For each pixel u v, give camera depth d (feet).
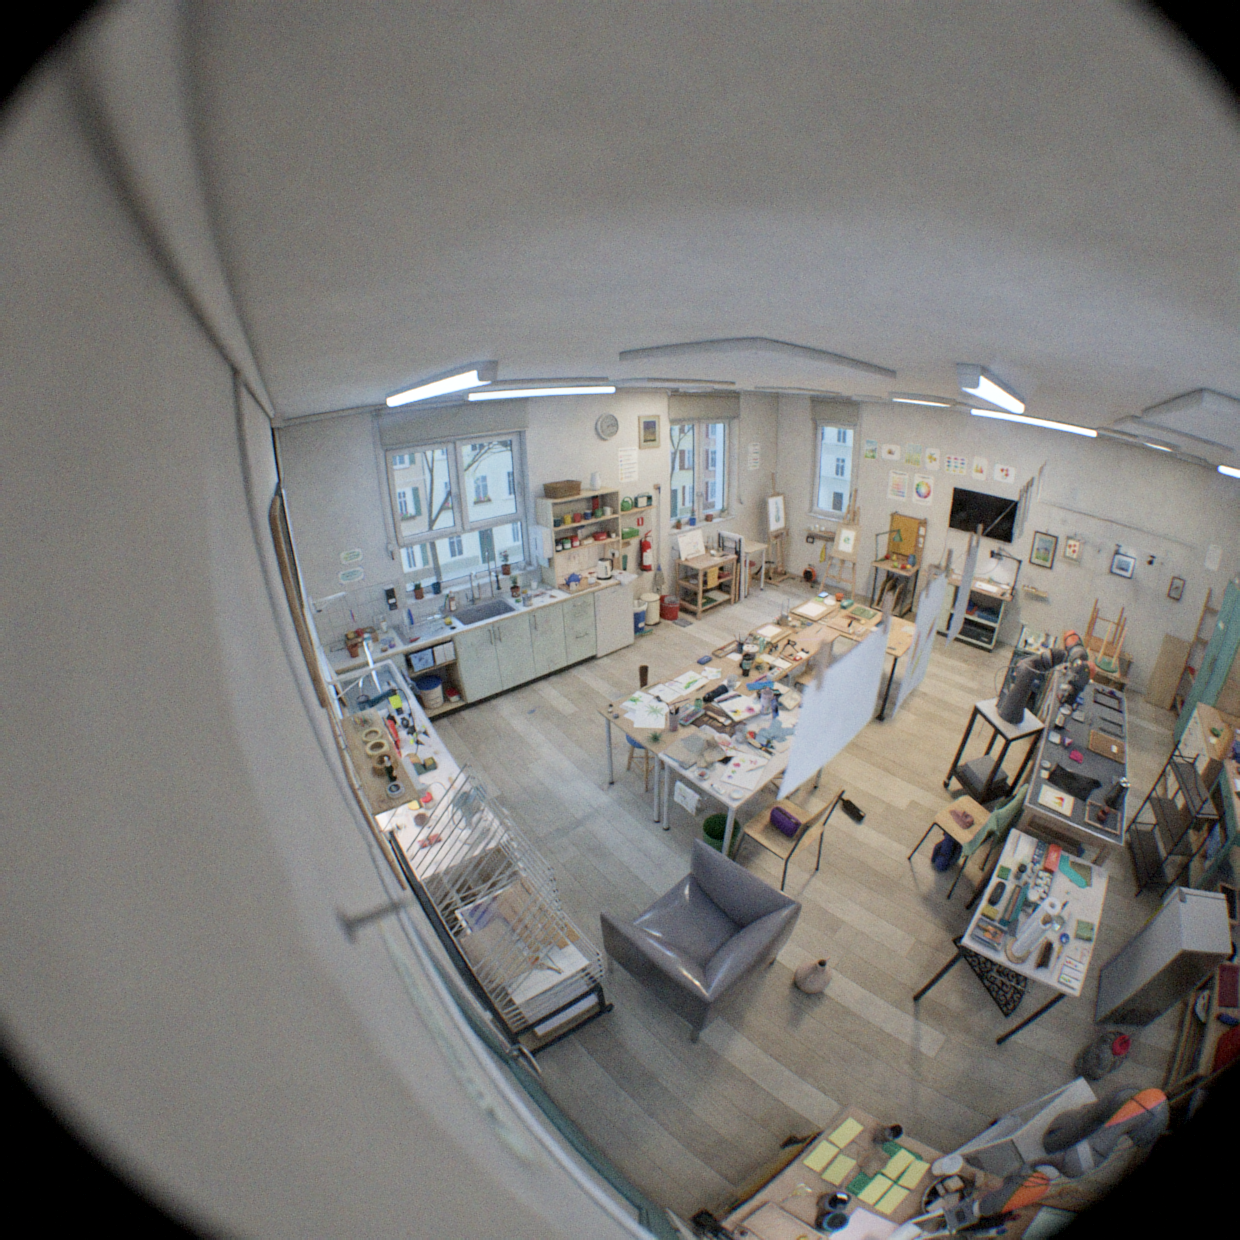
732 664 12.989
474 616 15.884
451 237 1.127
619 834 10.433
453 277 1.550
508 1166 0.477
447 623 14.509
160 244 0.371
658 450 19.775
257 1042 0.196
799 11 0.271
